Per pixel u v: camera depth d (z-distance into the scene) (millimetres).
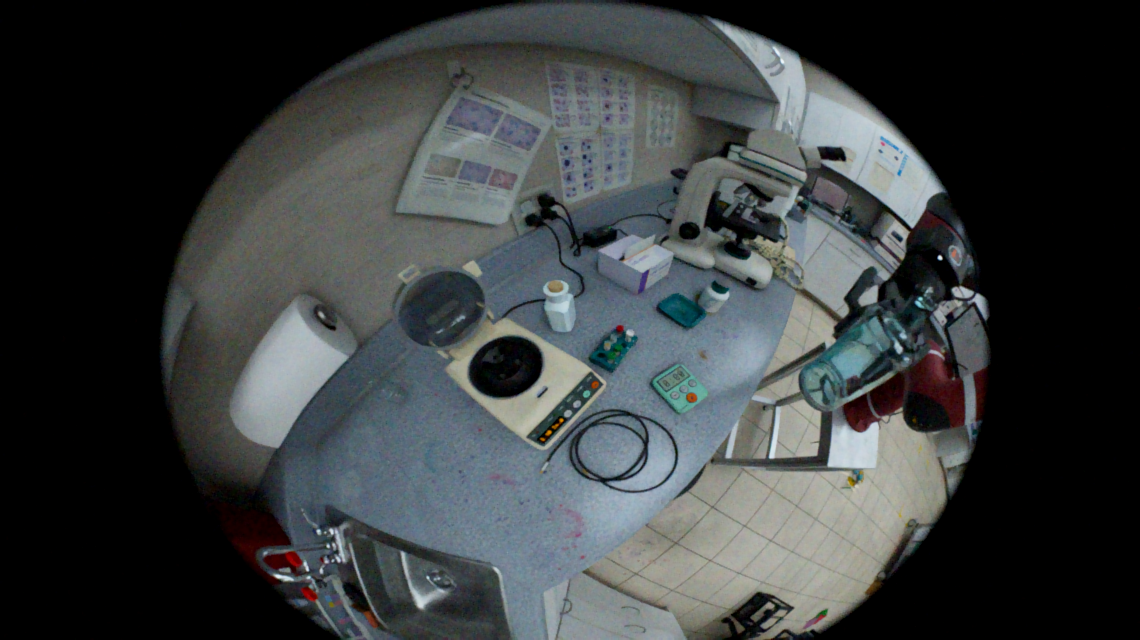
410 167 213
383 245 293
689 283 520
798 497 817
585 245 616
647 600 613
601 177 512
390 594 187
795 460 483
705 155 723
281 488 187
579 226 593
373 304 352
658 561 775
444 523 284
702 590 595
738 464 796
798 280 525
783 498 844
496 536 275
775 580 483
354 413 397
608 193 585
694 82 258
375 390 425
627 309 488
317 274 225
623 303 497
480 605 266
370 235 262
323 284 244
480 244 449
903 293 83
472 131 219
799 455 966
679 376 386
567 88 218
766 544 694
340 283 271
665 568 741
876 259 740
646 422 368
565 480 327
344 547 205
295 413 190
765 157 224
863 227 764
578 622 306
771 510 821
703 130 552
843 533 498
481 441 366
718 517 873
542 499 312
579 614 358
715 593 557
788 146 169
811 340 1369
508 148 288
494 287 545
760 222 380
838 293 1239
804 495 812
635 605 510
